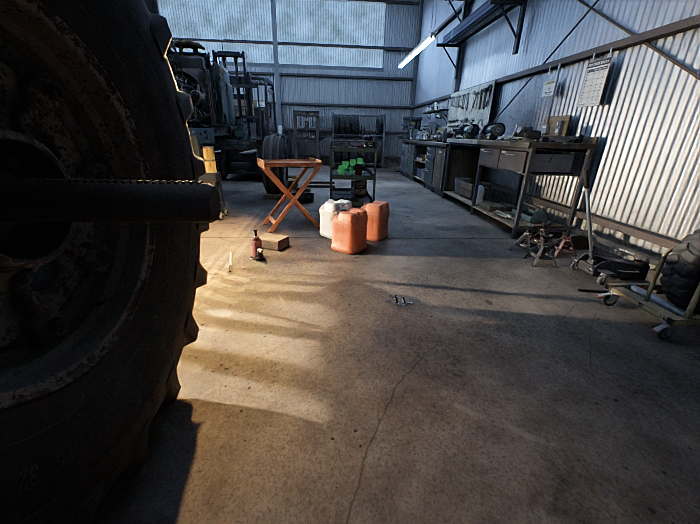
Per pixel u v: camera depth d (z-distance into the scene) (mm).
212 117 4420
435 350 1661
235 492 985
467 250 3130
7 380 694
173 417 1236
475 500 981
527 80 4527
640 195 2880
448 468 1073
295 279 2418
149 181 715
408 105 10565
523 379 1478
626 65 3020
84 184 694
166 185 706
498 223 4140
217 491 987
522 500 985
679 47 2563
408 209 4783
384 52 9971
